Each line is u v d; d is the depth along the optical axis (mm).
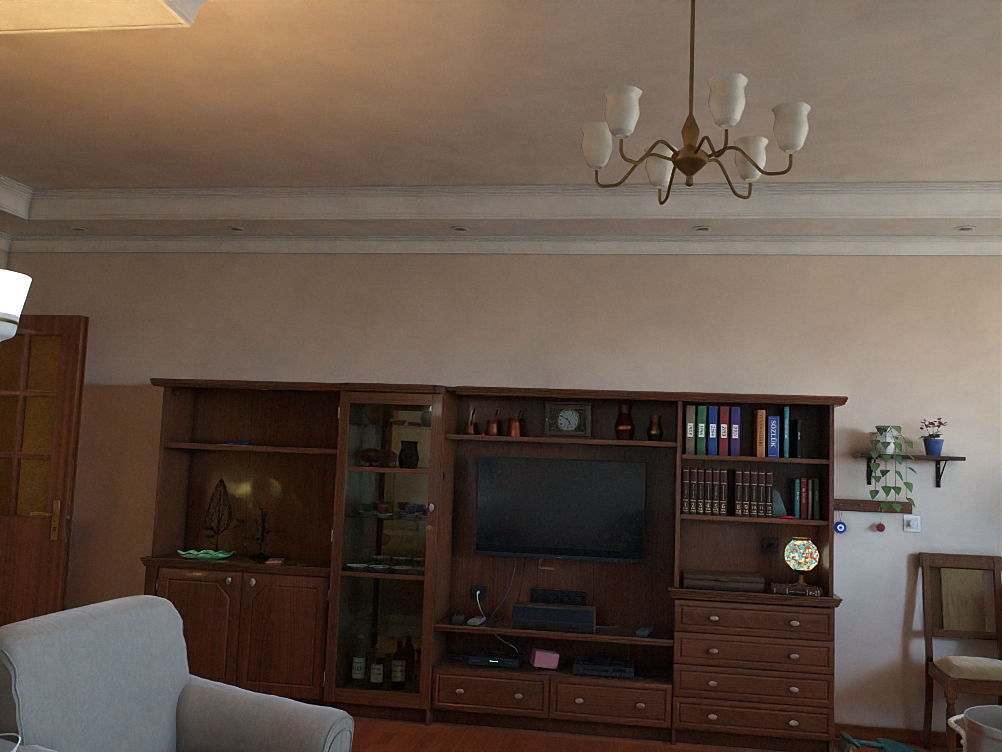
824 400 4557
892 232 4841
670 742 4565
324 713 2876
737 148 2545
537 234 5178
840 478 4884
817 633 4457
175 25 2752
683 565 4931
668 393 4670
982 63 3152
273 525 5298
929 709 4608
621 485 4894
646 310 5127
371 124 3964
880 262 4962
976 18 2842
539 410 5131
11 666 2335
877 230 4813
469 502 5139
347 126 4000
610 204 4748
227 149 4372
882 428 4691
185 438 5359
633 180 4614
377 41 3159
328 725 2828
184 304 5552
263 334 5456
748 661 4493
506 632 4684
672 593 4567
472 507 5134
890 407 4881
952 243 4884
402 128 3999
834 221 4669
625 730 4612
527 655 5008
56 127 4155
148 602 2910
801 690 4438
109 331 5609
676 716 4514
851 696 4770
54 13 2713
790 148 2479
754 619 4503
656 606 4931
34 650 2405
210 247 5548
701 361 5054
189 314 5541
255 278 5499
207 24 3080
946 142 3918
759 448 4726
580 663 4695
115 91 3701
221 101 3765
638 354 5110
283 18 3016
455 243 5304
